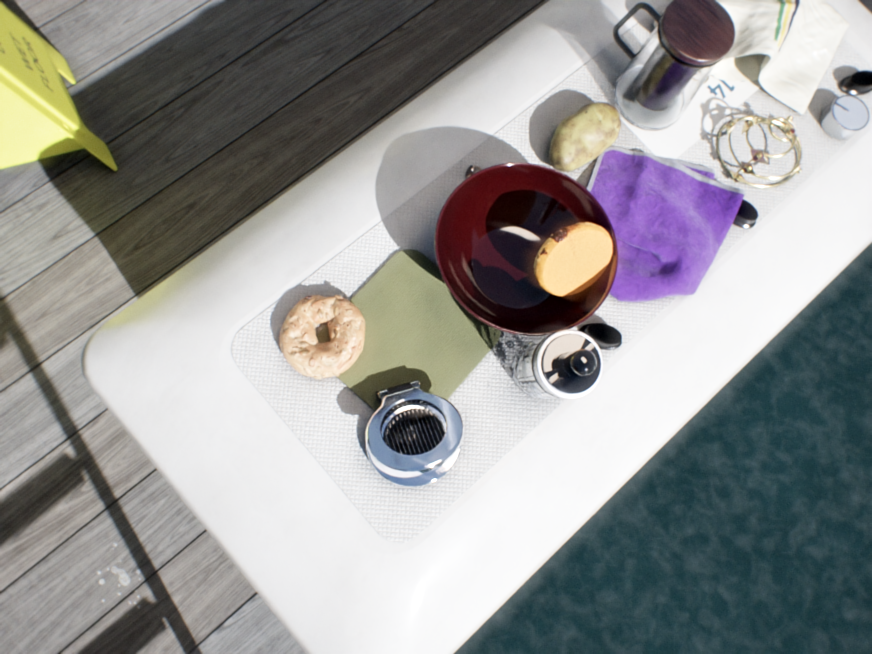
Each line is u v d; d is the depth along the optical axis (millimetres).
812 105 919
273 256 797
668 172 856
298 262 795
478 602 773
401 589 731
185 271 825
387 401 734
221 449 745
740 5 880
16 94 1125
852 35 953
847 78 921
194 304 776
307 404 757
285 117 1503
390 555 733
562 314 754
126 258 1395
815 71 928
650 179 848
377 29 1576
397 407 737
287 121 1501
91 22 1500
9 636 1224
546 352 672
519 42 926
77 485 1291
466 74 917
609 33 911
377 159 850
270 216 844
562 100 878
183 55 1507
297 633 763
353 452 751
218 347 762
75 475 1294
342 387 766
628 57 904
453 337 789
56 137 1280
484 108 869
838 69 936
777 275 873
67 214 1401
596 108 828
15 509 1270
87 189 1417
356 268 798
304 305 756
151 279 1391
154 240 1410
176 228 1420
